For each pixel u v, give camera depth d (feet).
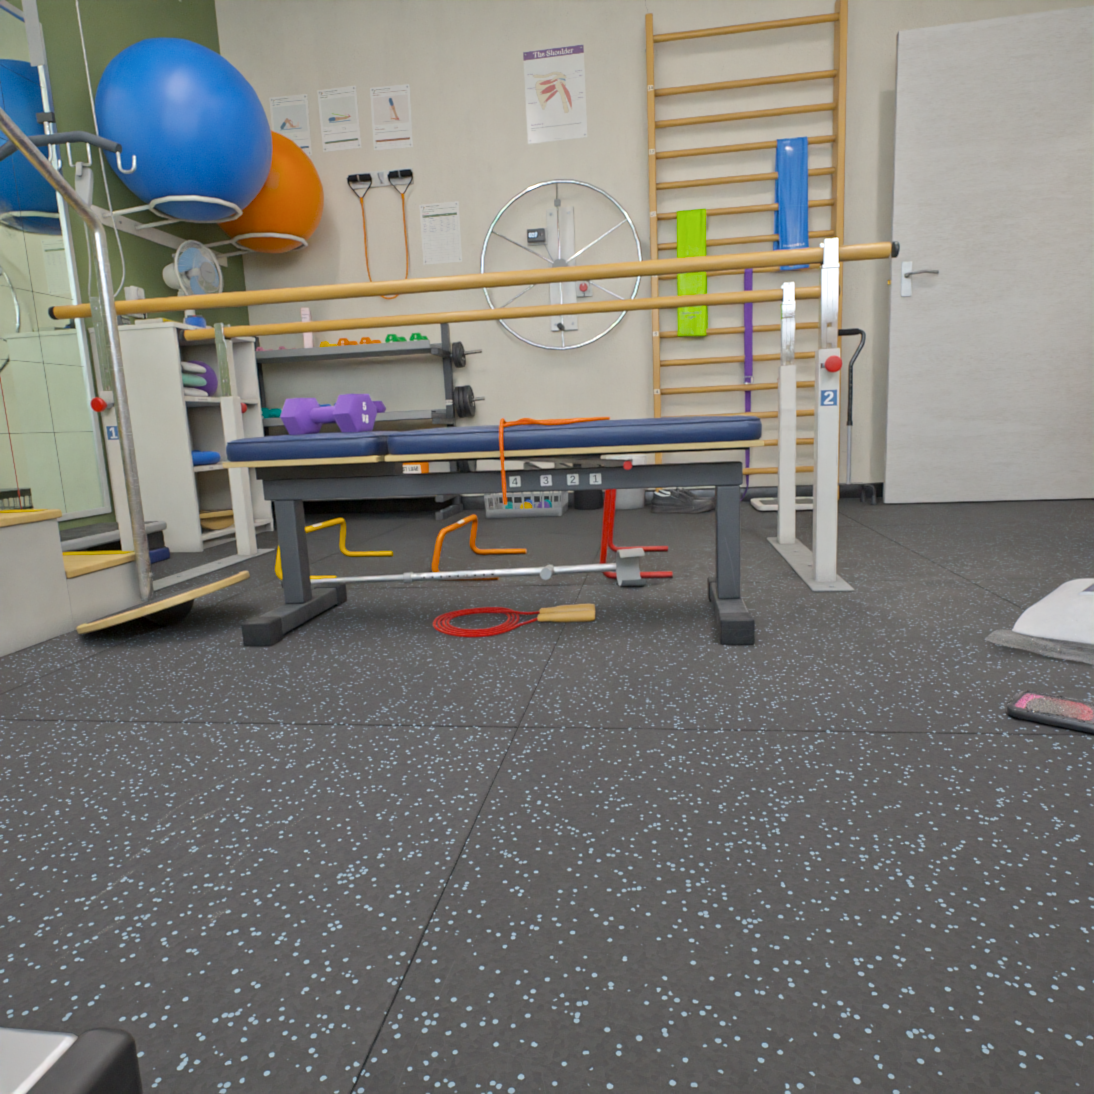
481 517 12.491
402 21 12.520
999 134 10.559
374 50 12.662
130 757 3.627
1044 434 11.109
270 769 3.426
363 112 12.859
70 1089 1.142
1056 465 11.152
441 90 12.618
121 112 9.148
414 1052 1.832
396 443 5.283
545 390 13.225
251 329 9.034
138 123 9.145
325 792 3.182
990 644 4.716
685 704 3.967
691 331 12.418
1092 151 10.399
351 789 3.198
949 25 10.441
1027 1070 1.705
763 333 12.549
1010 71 10.408
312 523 12.756
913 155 10.789
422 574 7.139
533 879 2.505
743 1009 1.917
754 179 11.915
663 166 12.329
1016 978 1.978
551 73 12.327
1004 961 2.040
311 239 13.358
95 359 9.875
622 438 5.052
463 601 6.541
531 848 2.689
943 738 3.419
